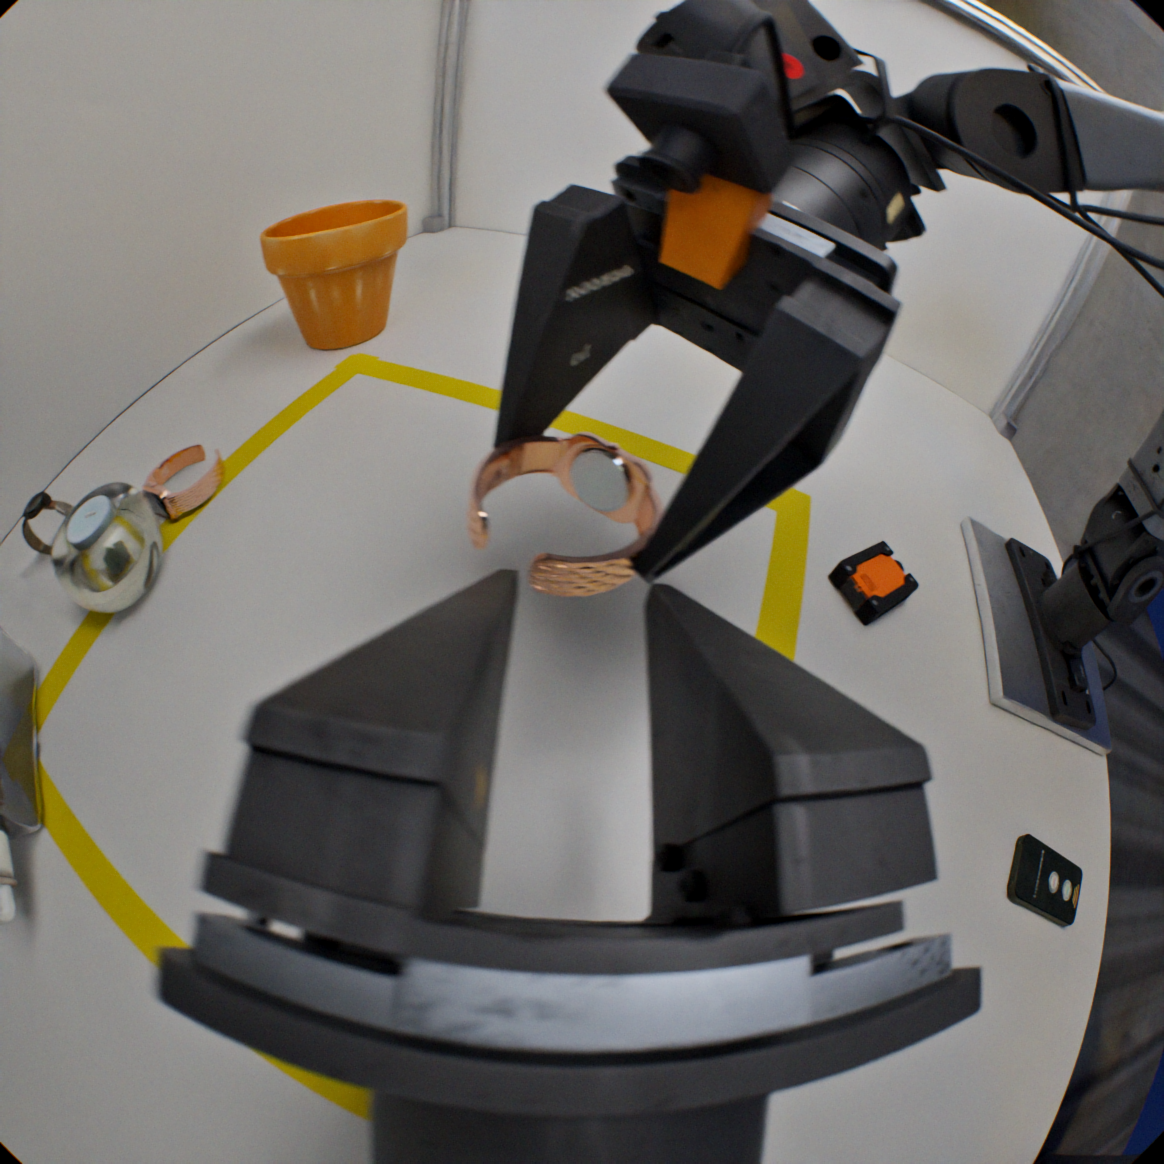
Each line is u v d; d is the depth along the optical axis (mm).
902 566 298
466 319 452
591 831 197
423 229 653
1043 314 403
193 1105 70
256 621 232
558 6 332
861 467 388
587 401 380
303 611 241
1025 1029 109
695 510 134
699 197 102
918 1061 118
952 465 433
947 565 331
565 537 293
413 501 296
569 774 212
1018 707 245
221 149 263
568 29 365
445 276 527
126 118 138
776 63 77
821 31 74
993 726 246
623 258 144
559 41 385
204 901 144
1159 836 861
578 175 565
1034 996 123
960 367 545
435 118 505
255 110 261
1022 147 74
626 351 442
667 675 109
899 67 256
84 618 207
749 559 301
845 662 264
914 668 267
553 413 181
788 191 111
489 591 111
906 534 344
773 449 114
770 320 102
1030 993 126
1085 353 842
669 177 86
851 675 259
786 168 83
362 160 451
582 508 308
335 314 361
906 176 115
